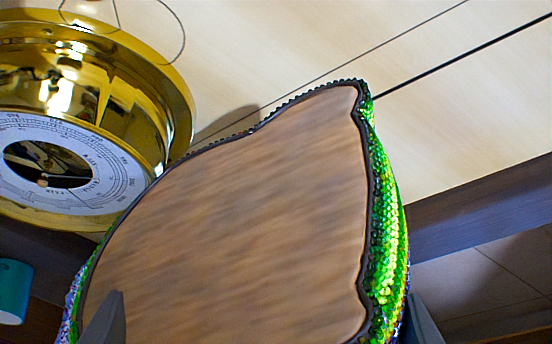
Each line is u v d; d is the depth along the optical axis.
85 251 0.573
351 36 0.355
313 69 0.379
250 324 0.162
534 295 2.244
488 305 2.338
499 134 0.412
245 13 0.348
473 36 0.346
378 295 0.156
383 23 0.345
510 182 0.433
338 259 0.160
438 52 0.359
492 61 0.360
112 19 0.359
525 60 0.357
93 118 0.349
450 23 0.341
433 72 0.372
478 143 0.421
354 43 0.359
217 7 0.346
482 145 0.422
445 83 0.378
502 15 0.332
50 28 0.352
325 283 0.158
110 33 0.359
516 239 1.938
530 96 0.380
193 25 0.358
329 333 0.148
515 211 0.445
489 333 2.454
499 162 0.436
